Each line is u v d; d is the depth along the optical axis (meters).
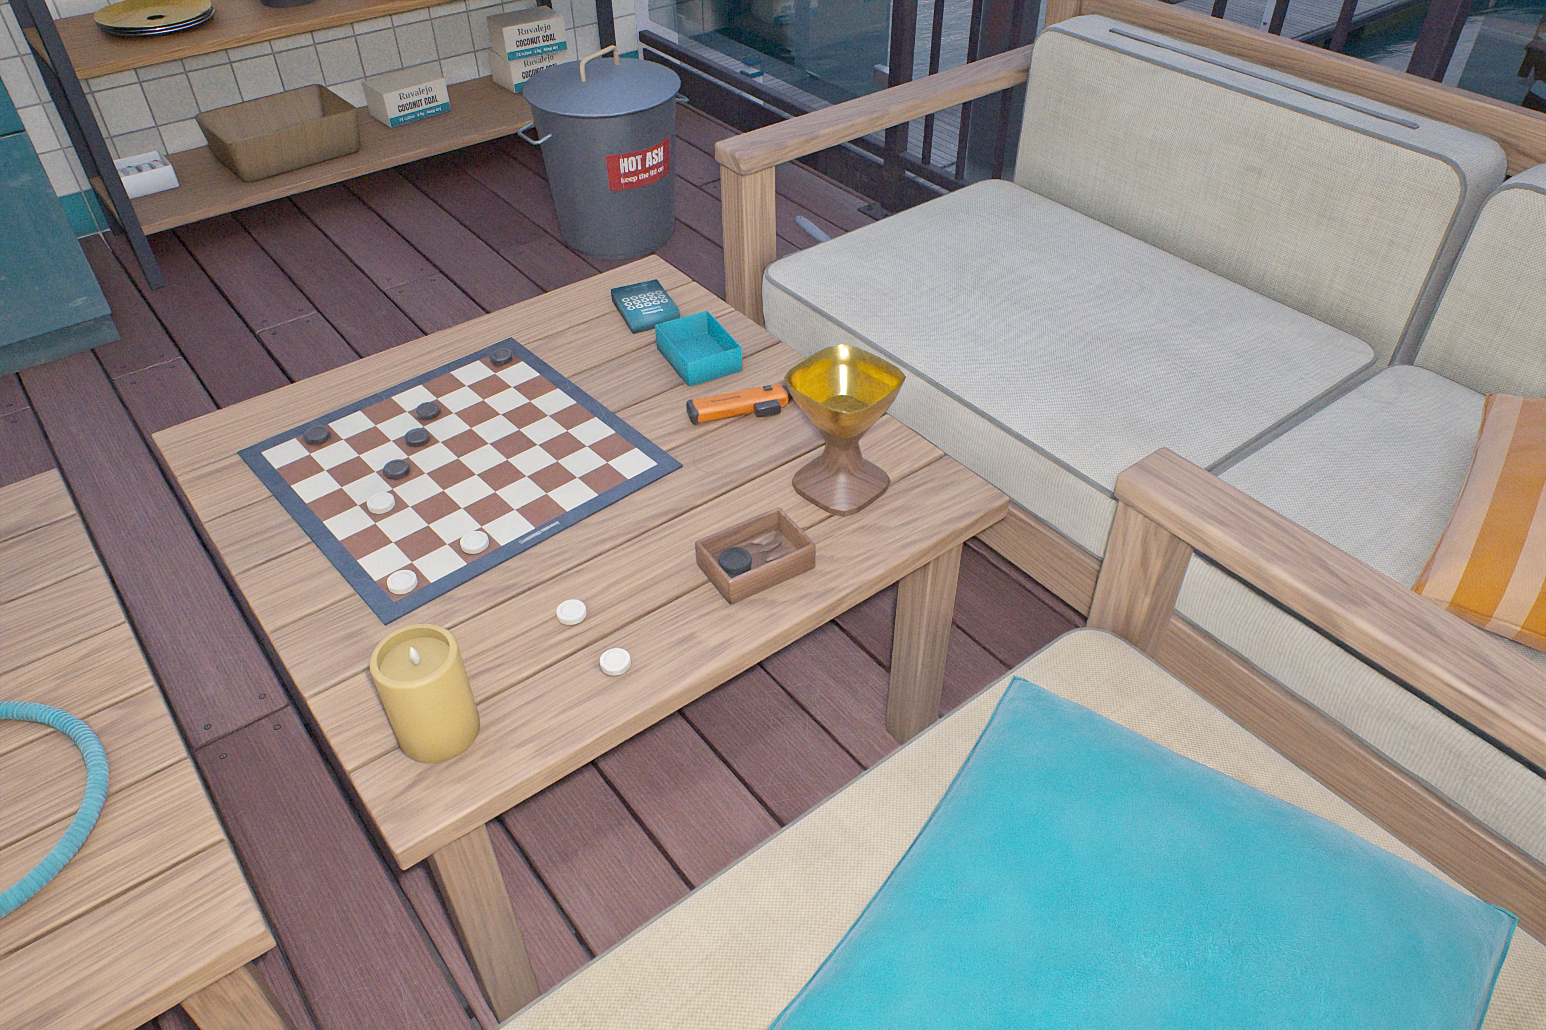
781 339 1.671
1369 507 1.216
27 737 0.949
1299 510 1.217
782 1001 0.807
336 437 1.262
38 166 1.914
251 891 0.848
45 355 2.144
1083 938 0.719
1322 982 0.692
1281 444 1.314
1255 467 1.283
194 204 2.356
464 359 1.382
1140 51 1.637
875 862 0.894
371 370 1.371
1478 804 1.032
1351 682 1.089
